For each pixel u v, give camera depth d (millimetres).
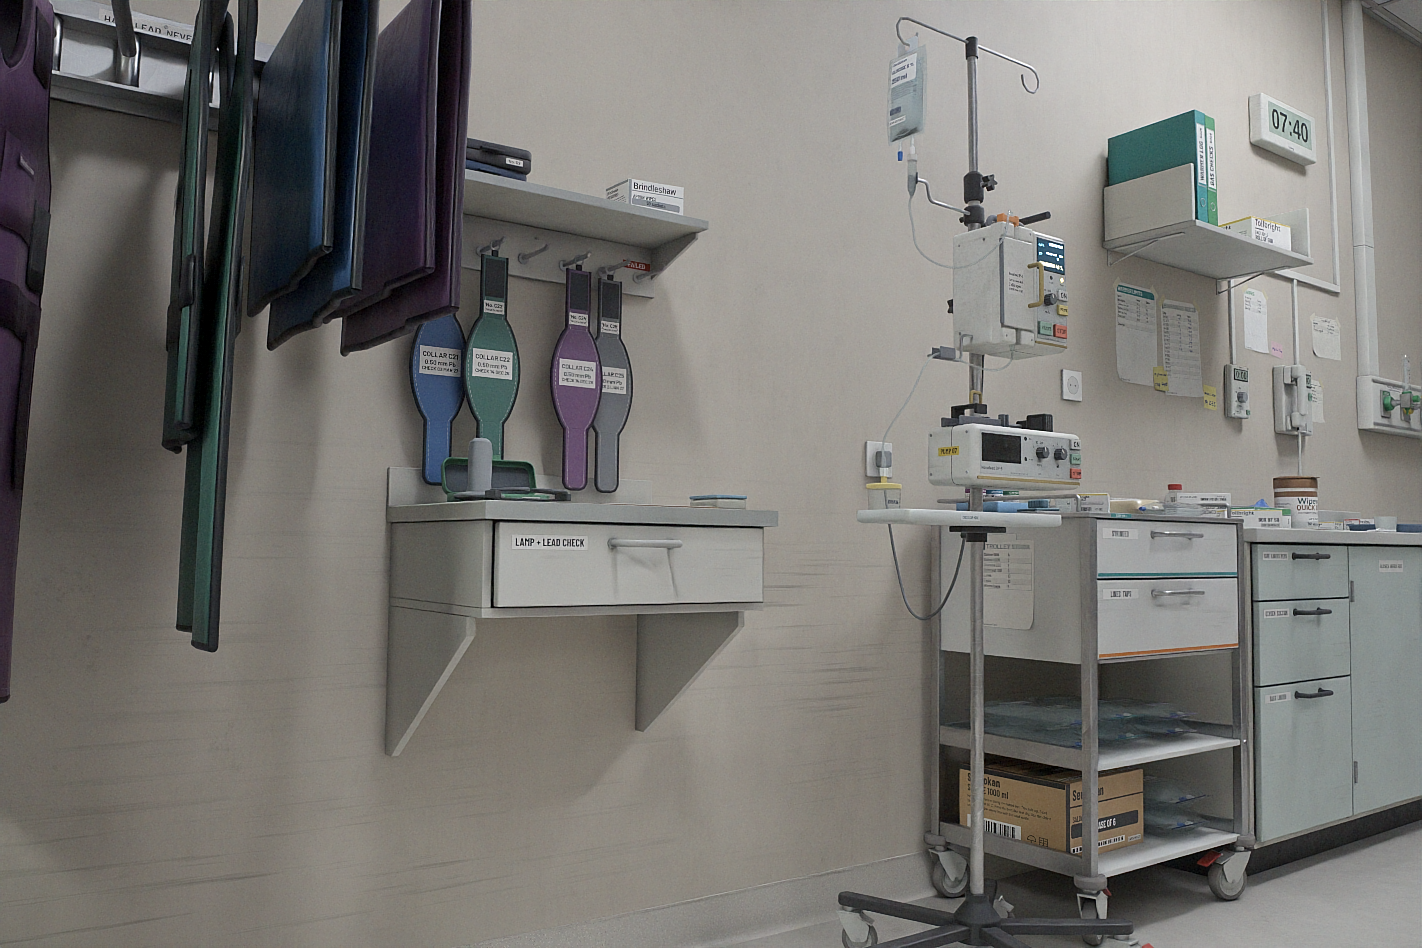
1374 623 3183
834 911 2547
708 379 2427
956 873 2679
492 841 2083
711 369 2433
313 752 1904
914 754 2726
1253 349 3746
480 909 2062
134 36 1689
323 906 1898
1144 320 3382
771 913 2446
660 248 2313
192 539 1568
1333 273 4111
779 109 2585
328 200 1401
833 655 2592
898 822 2684
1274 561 2872
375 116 1689
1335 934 2419
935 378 2838
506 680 2117
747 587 1938
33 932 1648
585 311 2168
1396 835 3279
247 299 1805
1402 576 3304
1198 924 2493
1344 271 4169
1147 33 3486
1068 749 2399
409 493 2013
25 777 1655
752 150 2532
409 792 1997
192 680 1799
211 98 1814
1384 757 3182
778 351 2544
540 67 2228
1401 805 3395
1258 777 2794
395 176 1598
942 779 2696
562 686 2185
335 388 1959
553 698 2172
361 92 1444
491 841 2082
